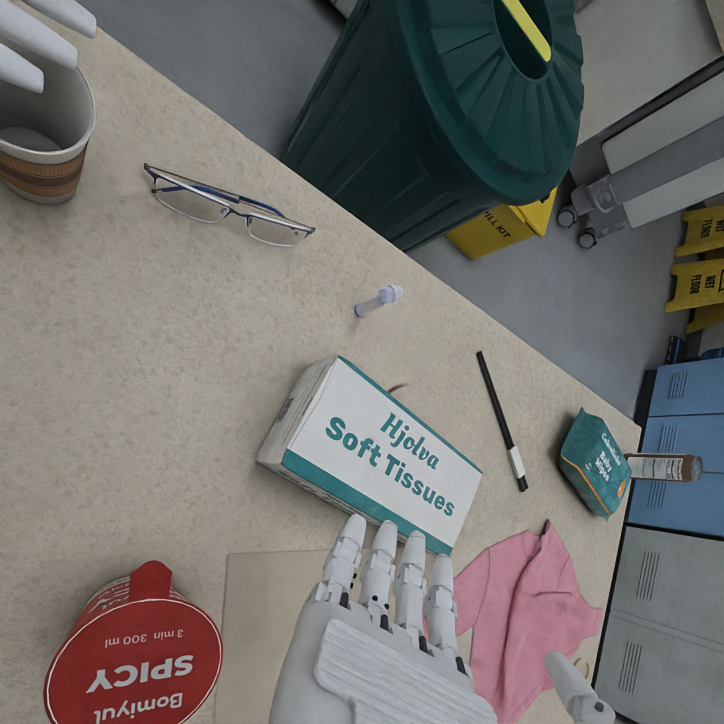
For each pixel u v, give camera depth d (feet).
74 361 1.048
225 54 3.300
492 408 1.970
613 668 6.929
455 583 1.904
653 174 4.781
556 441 2.297
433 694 0.444
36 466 1.021
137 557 1.161
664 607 6.561
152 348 1.144
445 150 2.266
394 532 0.777
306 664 0.407
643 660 6.614
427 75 2.091
